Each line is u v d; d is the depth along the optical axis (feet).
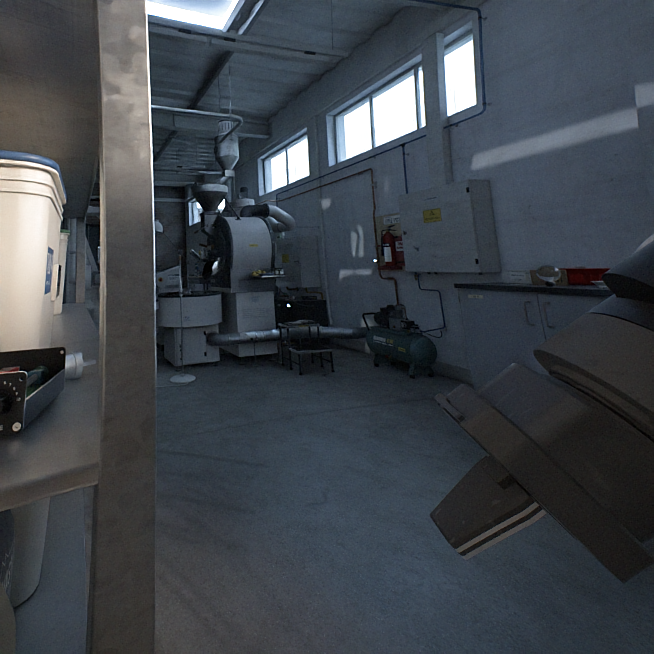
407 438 8.139
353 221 16.026
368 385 11.417
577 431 0.847
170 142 26.007
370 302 15.192
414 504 6.076
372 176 14.897
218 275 15.107
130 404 0.847
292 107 20.484
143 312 0.878
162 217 38.909
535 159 10.303
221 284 14.799
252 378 12.164
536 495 0.855
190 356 13.409
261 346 14.157
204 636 4.144
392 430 8.481
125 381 0.849
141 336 0.870
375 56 15.187
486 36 11.515
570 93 9.782
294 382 11.688
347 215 16.362
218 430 8.487
